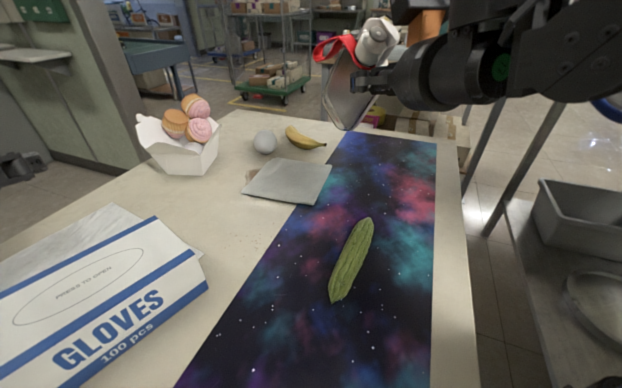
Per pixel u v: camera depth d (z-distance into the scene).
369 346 0.334
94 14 1.305
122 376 0.310
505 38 0.194
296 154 0.736
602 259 1.038
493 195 1.808
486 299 1.196
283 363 0.319
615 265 1.015
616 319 0.848
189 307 0.378
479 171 2.052
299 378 0.306
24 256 0.451
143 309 0.323
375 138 0.812
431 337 0.343
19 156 0.237
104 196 0.587
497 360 0.997
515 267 1.334
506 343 1.045
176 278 0.343
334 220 0.519
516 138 2.512
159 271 0.328
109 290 0.307
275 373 0.310
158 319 0.347
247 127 0.886
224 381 0.304
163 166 0.636
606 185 1.895
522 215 1.245
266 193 0.579
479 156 1.552
